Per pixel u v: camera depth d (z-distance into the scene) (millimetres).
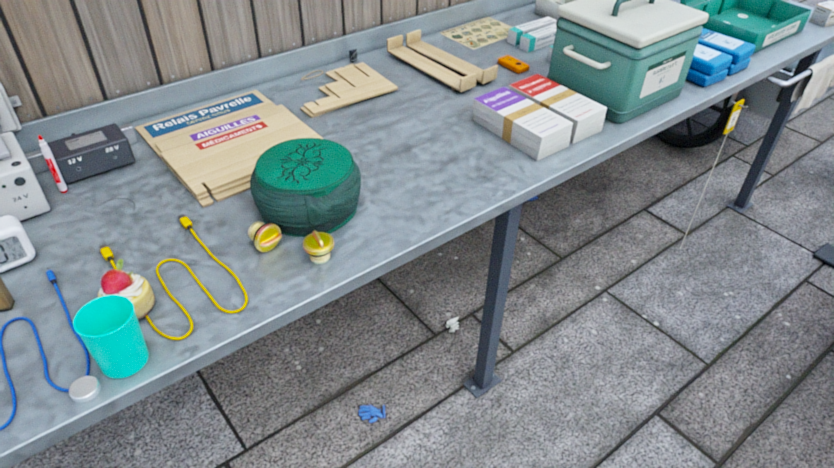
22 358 879
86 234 1088
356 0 1610
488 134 1380
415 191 1209
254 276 1017
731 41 1656
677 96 1533
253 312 956
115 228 1102
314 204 1048
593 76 1423
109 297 844
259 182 1069
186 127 1361
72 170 1183
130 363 846
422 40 1770
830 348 1937
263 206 1066
